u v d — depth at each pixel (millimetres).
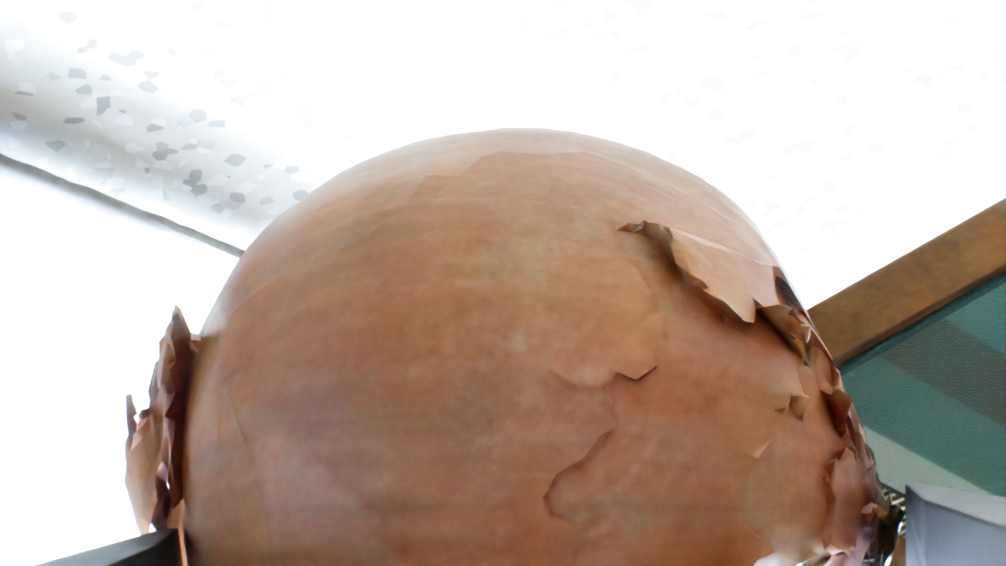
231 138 368
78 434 423
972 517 250
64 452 427
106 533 446
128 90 359
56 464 429
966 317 2033
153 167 372
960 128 377
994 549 244
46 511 440
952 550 258
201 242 374
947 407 2129
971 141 379
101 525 444
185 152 370
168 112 363
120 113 363
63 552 450
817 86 367
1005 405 2132
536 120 370
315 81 360
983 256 1982
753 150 378
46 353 405
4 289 392
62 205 365
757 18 356
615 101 367
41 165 370
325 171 375
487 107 367
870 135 377
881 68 365
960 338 2054
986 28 360
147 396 416
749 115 371
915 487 278
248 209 381
